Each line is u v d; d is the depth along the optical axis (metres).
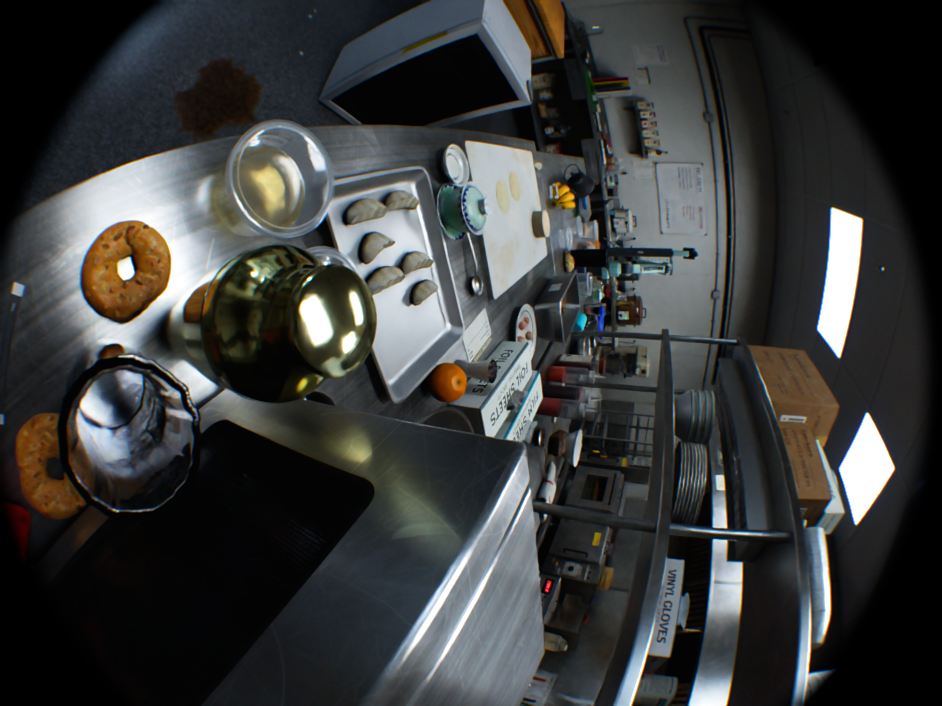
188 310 0.156
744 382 0.992
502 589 0.147
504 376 0.741
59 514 0.123
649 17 2.153
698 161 2.989
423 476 0.147
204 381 0.281
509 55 0.977
